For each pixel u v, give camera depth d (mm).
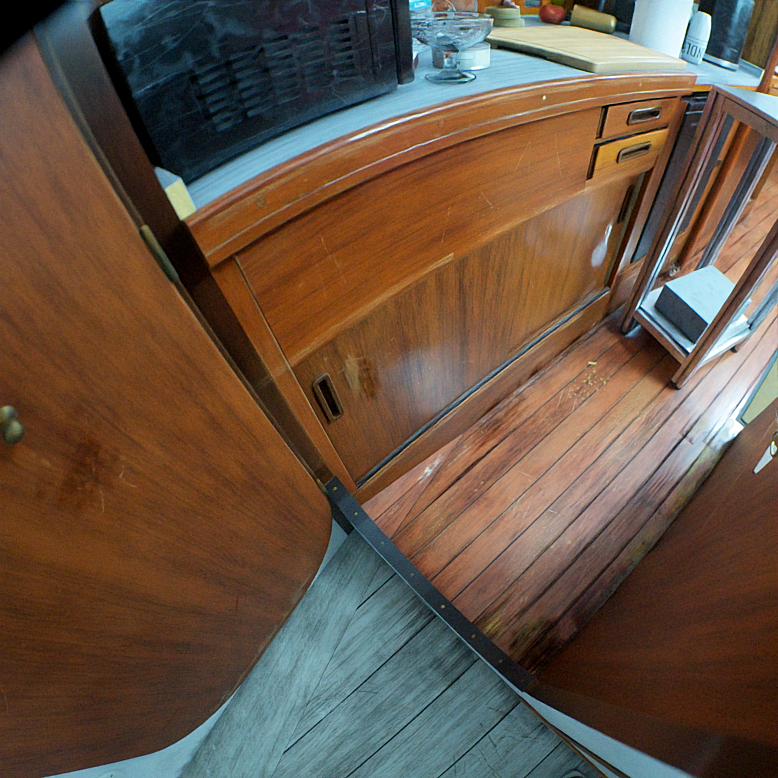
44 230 174
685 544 795
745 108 479
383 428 894
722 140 816
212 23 164
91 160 168
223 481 545
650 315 1181
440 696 1007
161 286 301
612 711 351
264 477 628
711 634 390
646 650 525
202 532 559
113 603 451
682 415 1236
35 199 151
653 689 408
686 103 588
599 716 366
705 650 375
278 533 759
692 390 1267
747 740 167
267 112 288
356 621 1065
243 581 734
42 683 372
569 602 1072
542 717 928
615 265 1087
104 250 230
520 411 1239
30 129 107
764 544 433
